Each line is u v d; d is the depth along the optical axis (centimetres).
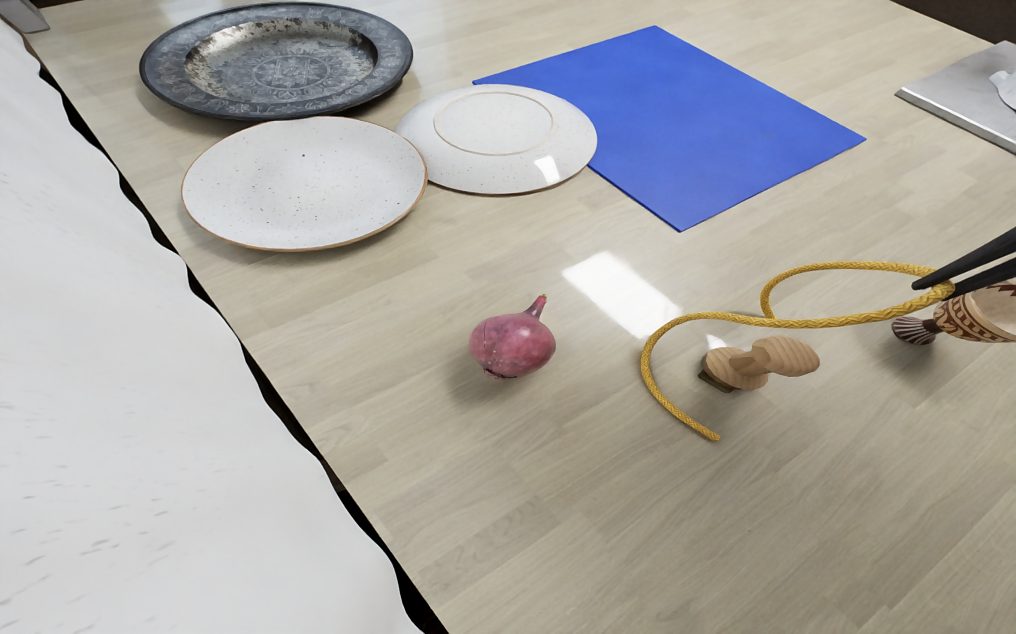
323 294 34.6
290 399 30.2
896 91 52.0
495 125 42.0
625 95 48.6
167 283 30.9
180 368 23.3
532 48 53.1
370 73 45.5
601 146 44.2
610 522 27.3
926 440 30.8
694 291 36.3
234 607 14.2
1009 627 25.5
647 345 31.8
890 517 28.2
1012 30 109.7
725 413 31.2
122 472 14.4
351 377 31.2
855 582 26.2
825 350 34.1
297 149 41.4
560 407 30.8
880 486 29.1
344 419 29.7
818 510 28.2
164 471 16.1
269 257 36.1
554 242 38.2
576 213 40.0
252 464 21.4
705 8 59.8
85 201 30.3
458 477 28.2
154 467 15.8
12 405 13.1
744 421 30.9
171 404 20.3
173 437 18.4
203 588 13.9
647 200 40.7
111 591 11.5
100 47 49.3
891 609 25.6
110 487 13.5
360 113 45.7
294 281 35.0
